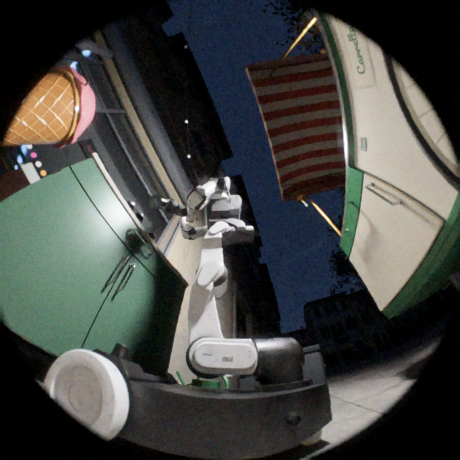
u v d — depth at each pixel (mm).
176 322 903
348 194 660
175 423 149
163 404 177
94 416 101
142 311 681
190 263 2580
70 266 402
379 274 504
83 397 122
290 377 316
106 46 1002
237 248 6439
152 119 1954
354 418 184
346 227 767
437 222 193
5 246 183
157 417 153
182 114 4095
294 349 392
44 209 332
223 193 1231
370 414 161
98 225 571
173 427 142
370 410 186
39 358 308
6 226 192
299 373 329
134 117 1839
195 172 3939
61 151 2390
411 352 744
